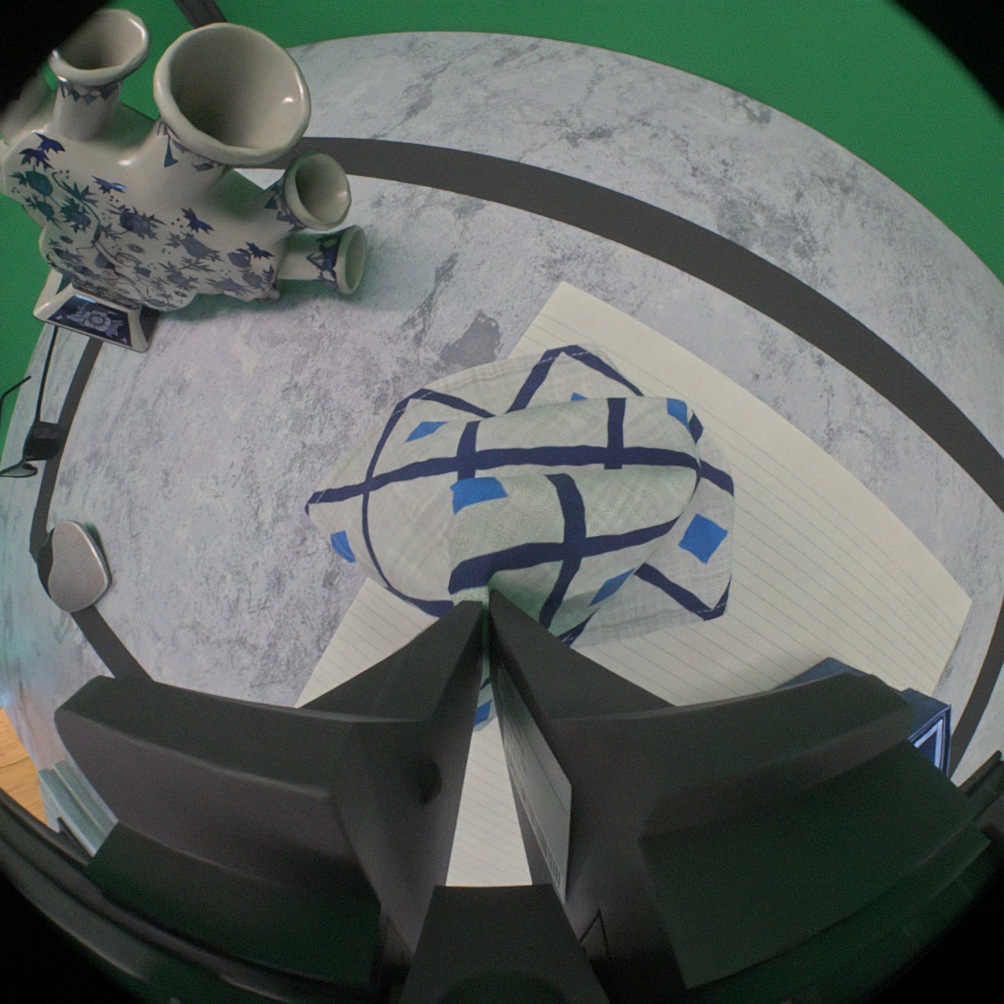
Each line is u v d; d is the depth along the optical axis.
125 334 0.182
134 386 0.206
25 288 0.199
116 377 0.210
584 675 0.052
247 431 0.189
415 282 0.186
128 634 0.191
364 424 0.182
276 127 0.081
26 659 0.211
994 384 0.142
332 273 0.151
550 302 0.177
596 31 0.179
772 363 0.164
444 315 0.182
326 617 0.176
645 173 0.179
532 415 0.134
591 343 0.168
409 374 0.182
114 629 0.193
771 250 0.168
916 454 0.150
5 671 0.219
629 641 0.161
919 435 0.150
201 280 0.142
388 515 0.141
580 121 0.187
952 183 0.118
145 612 0.190
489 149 0.191
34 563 0.214
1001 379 0.141
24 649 0.212
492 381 0.175
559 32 0.190
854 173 0.165
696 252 0.172
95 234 0.090
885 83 0.095
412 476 0.140
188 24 0.161
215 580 0.185
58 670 0.201
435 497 0.134
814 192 0.168
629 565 0.120
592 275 0.177
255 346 0.194
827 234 0.165
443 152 0.194
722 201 0.173
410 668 0.053
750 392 0.164
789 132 0.173
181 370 0.200
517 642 0.064
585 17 0.168
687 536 0.153
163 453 0.197
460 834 0.160
